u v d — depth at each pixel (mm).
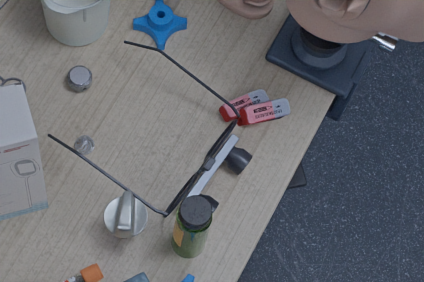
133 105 1082
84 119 1071
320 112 1099
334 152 1917
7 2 1115
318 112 1099
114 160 1056
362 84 1977
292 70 1105
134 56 1104
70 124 1067
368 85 1977
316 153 1913
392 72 1993
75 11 1012
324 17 977
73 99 1078
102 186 1044
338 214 1871
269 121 1089
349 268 1834
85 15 1031
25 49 1095
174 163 1061
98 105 1078
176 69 1103
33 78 1083
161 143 1068
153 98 1087
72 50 1100
